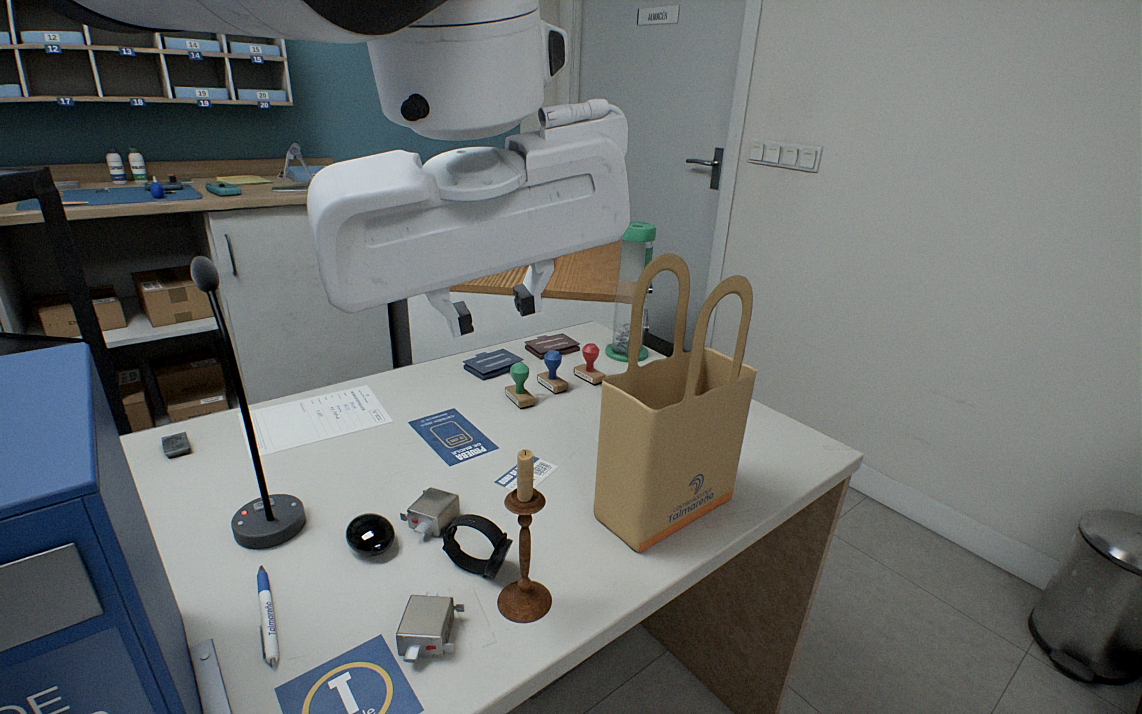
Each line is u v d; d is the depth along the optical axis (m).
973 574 1.752
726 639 1.267
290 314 2.005
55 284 1.920
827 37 1.835
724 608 1.249
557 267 1.687
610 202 0.376
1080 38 1.370
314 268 2.003
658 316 2.787
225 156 2.120
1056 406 1.585
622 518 0.703
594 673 1.377
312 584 0.622
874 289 1.908
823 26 1.836
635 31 2.490
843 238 1.950
